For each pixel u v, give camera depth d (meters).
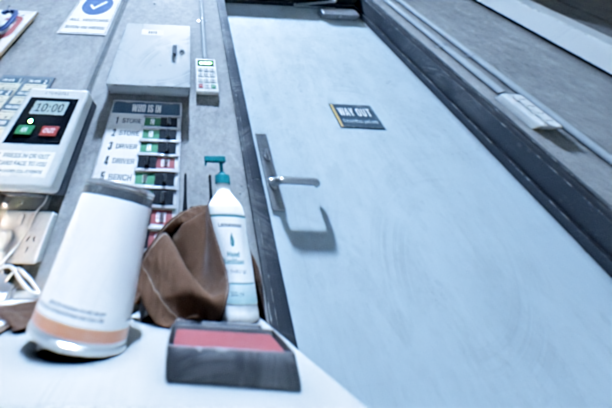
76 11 1.078
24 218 0.464
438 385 0.404
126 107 0.696
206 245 0.359
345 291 0.486
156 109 0.695
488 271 0.519
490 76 0.872
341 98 0.866
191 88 0.771
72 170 0.556
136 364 0.180
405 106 0.851
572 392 0.405
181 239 0.372
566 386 0.409
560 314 0.474
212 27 1.033
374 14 1.205
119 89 0.720
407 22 1.131
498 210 0.610
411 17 1.127
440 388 0.402
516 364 0.425
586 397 0.401
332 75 0.953
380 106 0.846
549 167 0.618
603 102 0.799
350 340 0.438
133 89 0.717
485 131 0.750
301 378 0.171
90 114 0.653
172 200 0.518
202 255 0.352
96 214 0.244
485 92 0.811
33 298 0.346
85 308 0.195
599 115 0.757
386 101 0.864
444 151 0.727
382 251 0.537
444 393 0.398
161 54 0.800
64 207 0.509
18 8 1.083
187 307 0.269
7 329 0.233
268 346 0.179
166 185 0.540
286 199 0.609
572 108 0.774
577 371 0.422
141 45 0.831
